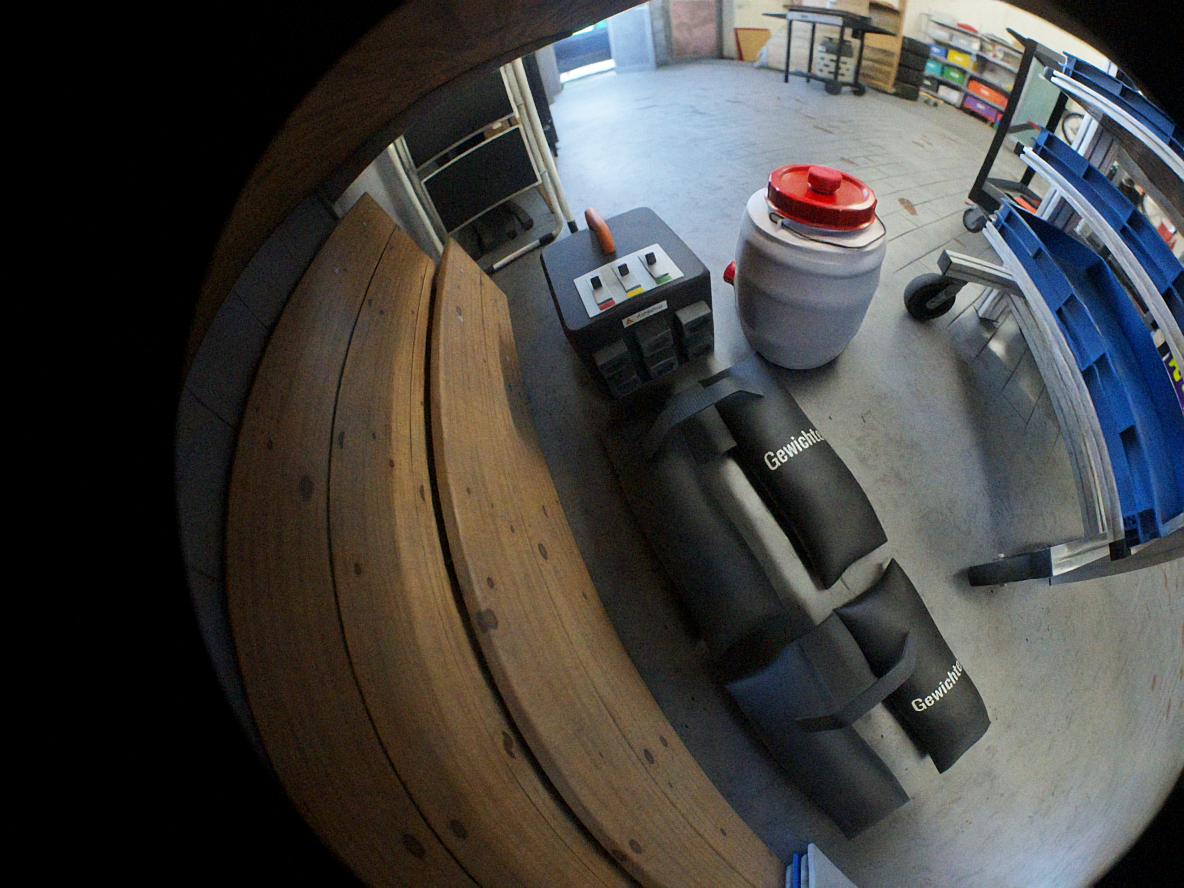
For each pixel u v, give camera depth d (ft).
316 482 0.488
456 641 0.812
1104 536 1.045
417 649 0.636
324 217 0.541
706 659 1.516
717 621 1.359
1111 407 0.806
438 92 0.555
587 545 1.712
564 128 4.537
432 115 0.963
